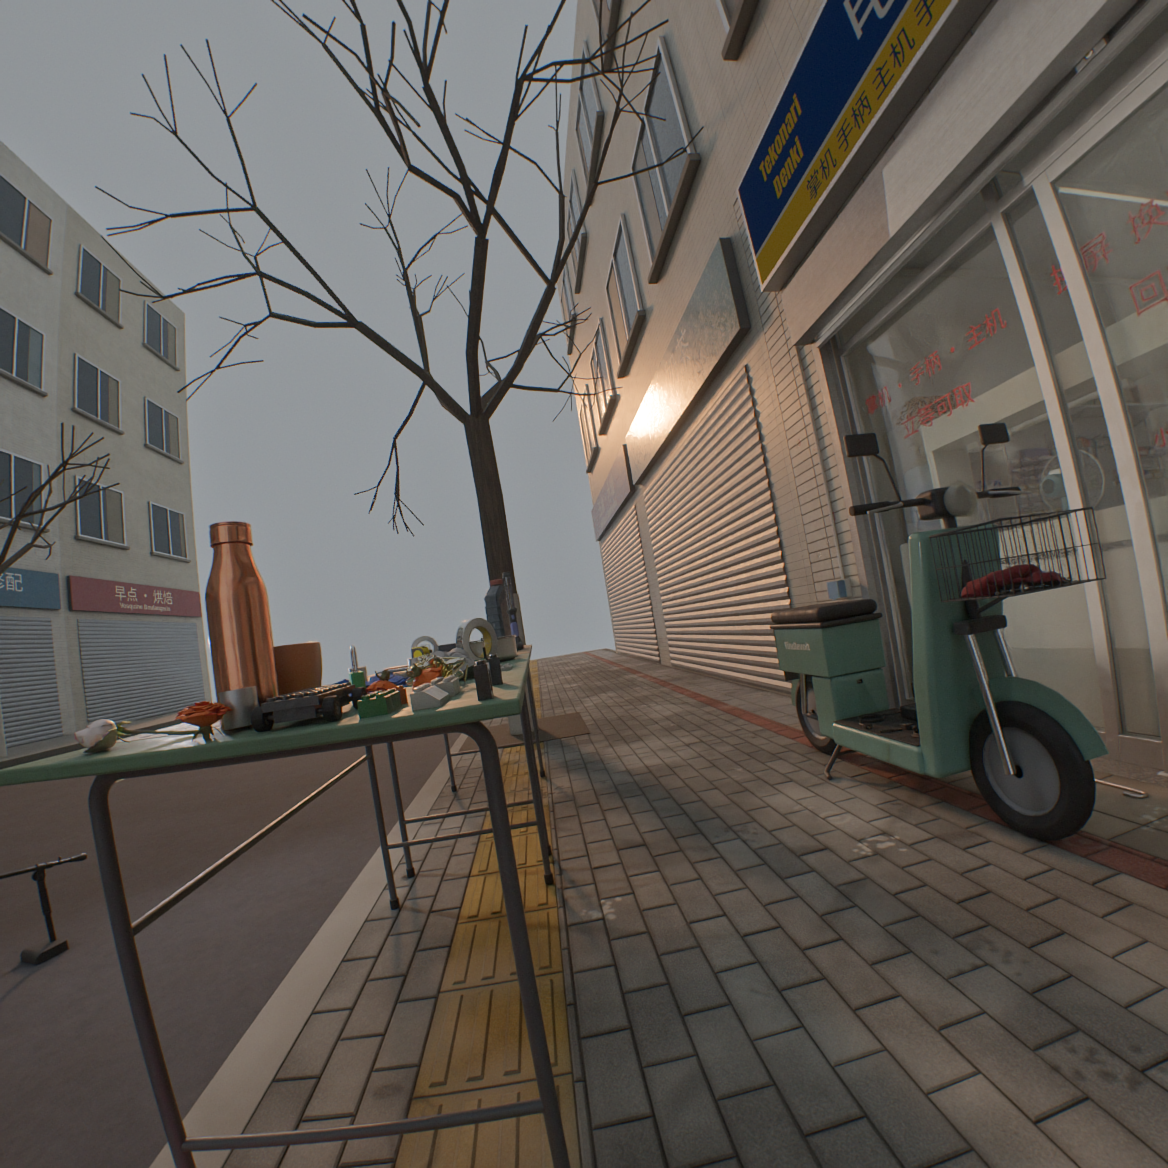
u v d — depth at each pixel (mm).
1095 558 1644
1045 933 928
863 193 2083
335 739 509
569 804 2301
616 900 1422
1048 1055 667
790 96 2389
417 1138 734
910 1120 630
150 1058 539
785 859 1488
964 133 1526
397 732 515
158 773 568
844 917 1154
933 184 1715
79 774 483
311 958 1298
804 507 3317
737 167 3308
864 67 1864
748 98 2970
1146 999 702
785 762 2384
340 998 1120
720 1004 955
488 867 1768
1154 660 1433
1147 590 1433
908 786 1839
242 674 602
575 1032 941
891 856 1381
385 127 2461
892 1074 714
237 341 4020
